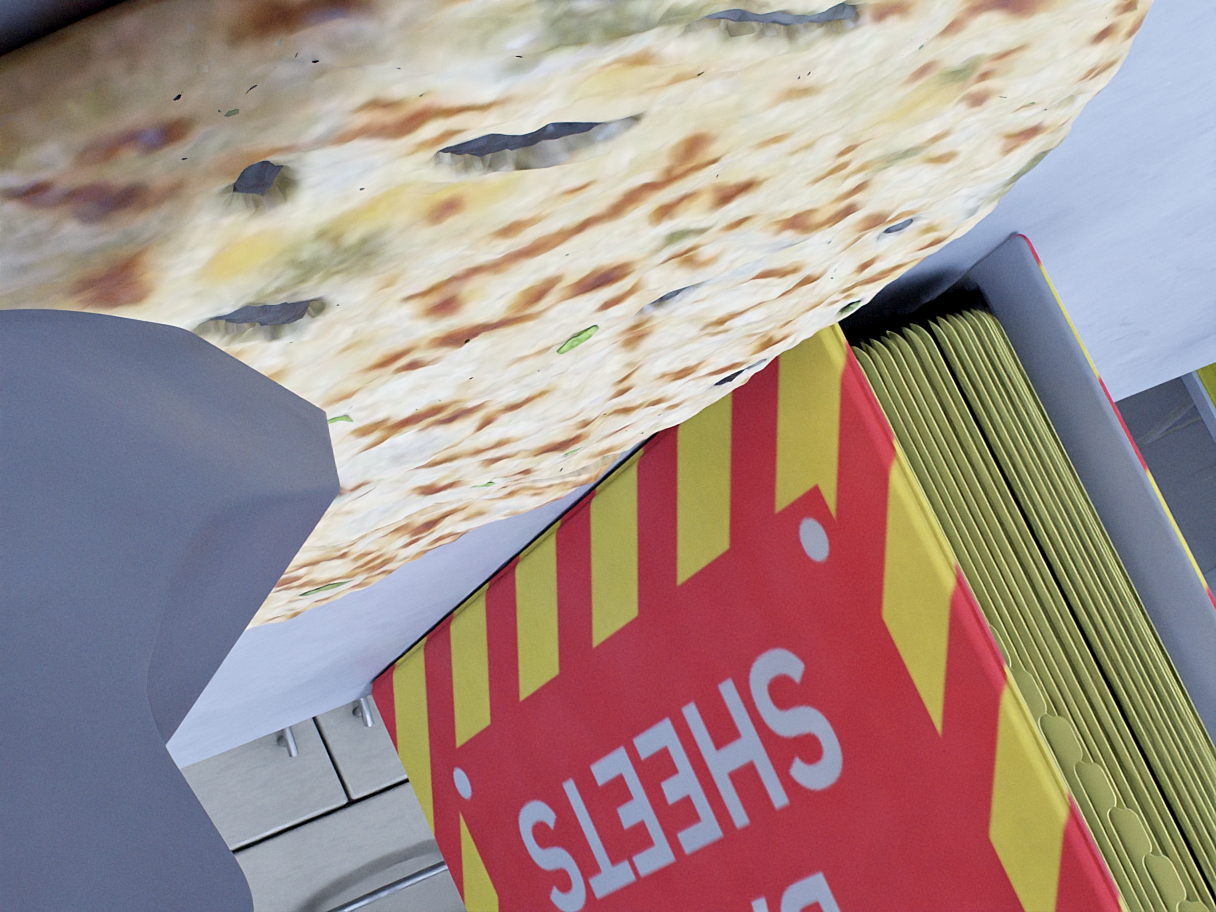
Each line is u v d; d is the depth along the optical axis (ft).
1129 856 1.349
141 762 0.289
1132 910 1.341
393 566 1.397
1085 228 1.559
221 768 7.199
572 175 0.819
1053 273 1.666
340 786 7.323
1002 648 1.351
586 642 1.714
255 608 0.447
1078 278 1.733
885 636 1.402
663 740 1.661
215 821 7.132
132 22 0.617
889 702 1.418
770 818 1.570
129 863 0.270
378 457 1.096
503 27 0.680
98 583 0.320
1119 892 1.335
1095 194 1.467
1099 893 1.303
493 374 1.031
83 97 0.616
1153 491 1.422
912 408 1.400
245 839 7.147
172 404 0.420
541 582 1.746
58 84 0.613
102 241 0.678
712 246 1.014
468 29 0.672
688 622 1.587
